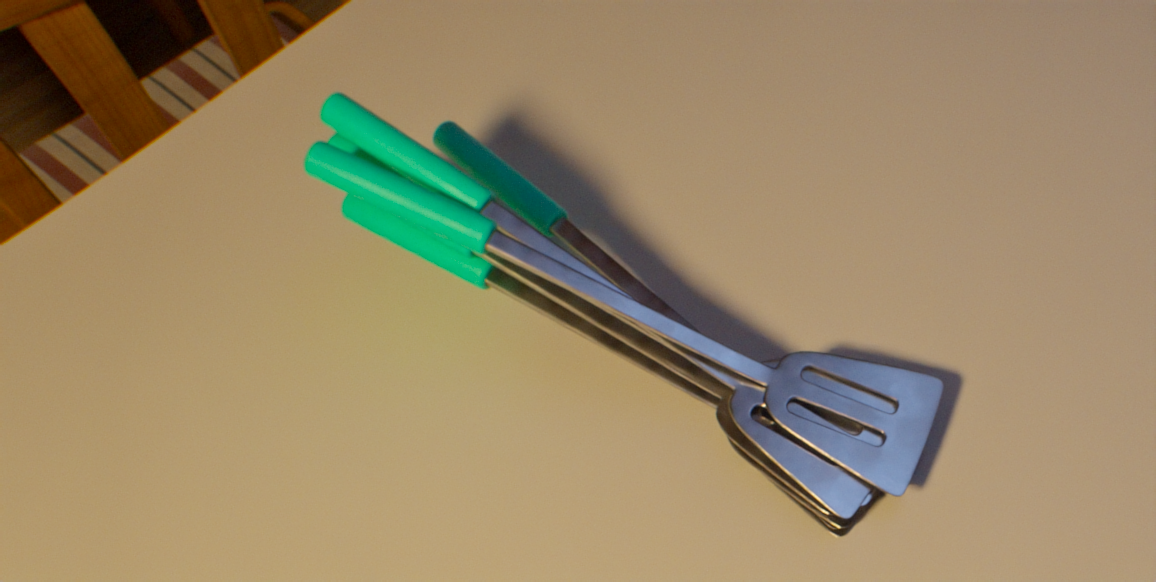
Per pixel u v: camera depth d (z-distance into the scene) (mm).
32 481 605
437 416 628
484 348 649
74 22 734
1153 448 625
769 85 750
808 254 685
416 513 600
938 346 655
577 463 615
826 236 691
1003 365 649
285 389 634
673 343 596
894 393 609
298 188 703
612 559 589
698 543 594
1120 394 641
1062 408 636
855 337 657
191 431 621
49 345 646
